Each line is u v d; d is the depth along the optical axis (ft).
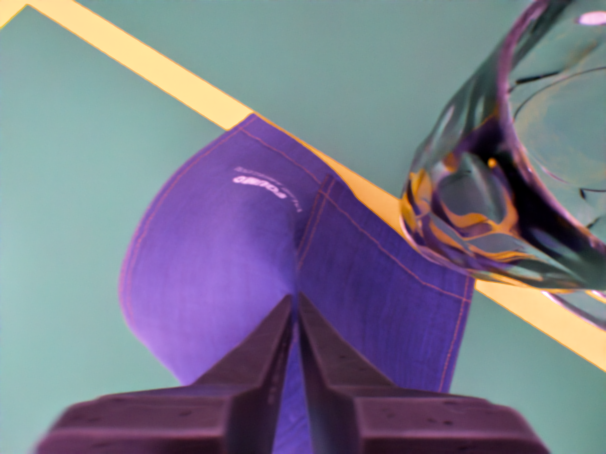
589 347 0.592
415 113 0.722
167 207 0.561
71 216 0.691
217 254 0.448
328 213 0.607
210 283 0.452
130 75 0.775
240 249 0.420
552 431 0.562
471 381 0.585
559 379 0.581
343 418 0.171
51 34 0.814
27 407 0.601
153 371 0.609
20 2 0.841
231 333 0.478
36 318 0.641
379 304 0.613
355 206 0.652
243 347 0.259
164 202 0.570
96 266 0.663
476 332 0.605
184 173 0.616
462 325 0.601
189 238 0.498
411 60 0.757
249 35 0.791
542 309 0.611
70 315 0.640
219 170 0.627
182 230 0.516
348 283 0.601
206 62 0.776
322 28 0.788
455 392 0.582
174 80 0.766
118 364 0.614
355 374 0.225
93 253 0.670
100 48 0.797
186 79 0.765
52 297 0.650
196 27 0.803
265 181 0.569
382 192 0.679
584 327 0.600
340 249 0.605
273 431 0.274
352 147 0.708
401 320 0.607
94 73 0.780
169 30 0.803
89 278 0.657
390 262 0.634
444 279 0.617
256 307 0.438
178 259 0.491
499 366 0.590
